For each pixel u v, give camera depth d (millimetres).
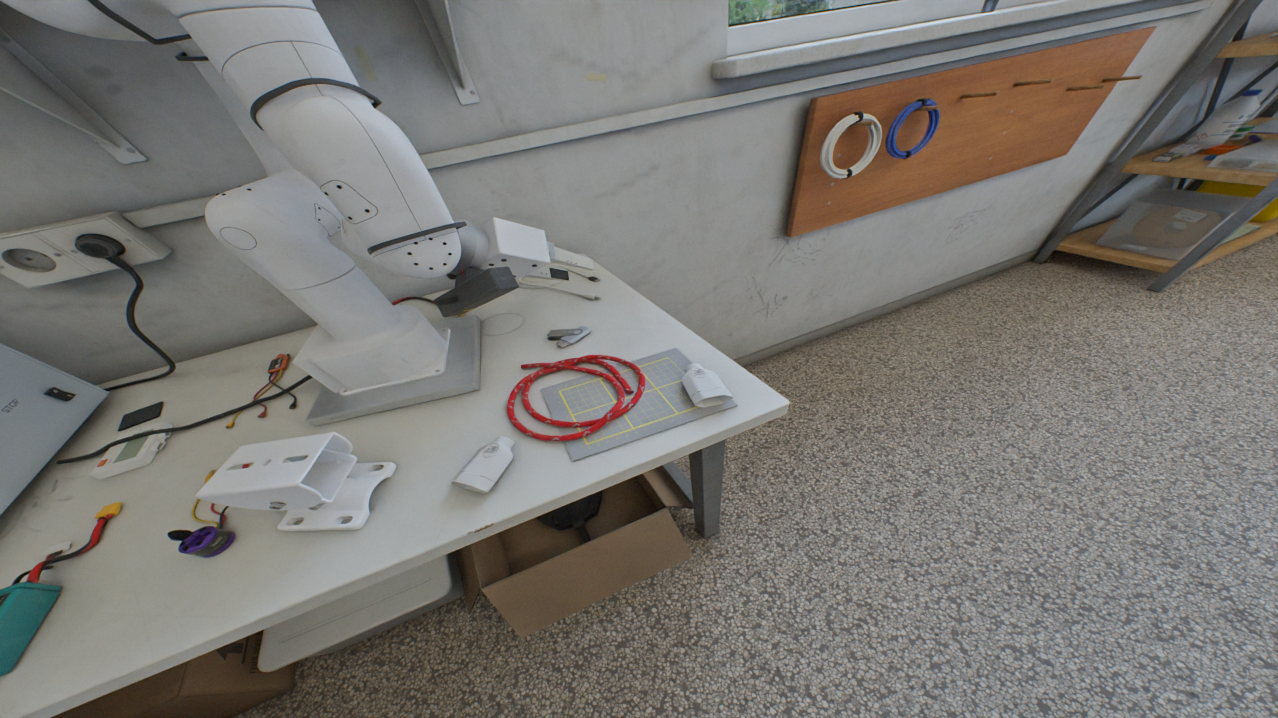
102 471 446
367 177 281
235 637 308
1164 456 965
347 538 349
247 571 336
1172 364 1186
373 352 454
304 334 679
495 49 546
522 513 348
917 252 1347
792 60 660
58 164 467
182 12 233
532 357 534
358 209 293
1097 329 1347
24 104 428
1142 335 1297
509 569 944
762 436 1173
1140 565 794
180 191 525
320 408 479
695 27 620
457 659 820
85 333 595
